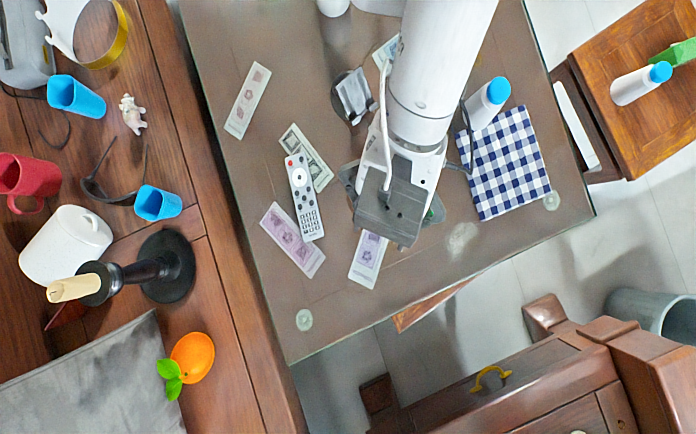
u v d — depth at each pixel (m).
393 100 0.304
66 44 0.806
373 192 0.301
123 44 0.819
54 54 0.822
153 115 0.817
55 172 0.795
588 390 0.794
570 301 1.188
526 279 1.190
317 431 1.172
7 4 0.749
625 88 0.778
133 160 0.813
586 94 0.833
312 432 1.172
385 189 0.279
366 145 0.362
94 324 0.799
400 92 0.292
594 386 0.794
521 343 1.183
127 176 0.812
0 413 0.532
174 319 0.800
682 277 1.191
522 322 1.185
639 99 0.817
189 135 0.815
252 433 0.791
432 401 0.916
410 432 0.836
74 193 0.810
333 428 1.172
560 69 0.883
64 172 0.812
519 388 0.798
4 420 0.530
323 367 1.180
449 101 0.287
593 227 1.197
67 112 0.817
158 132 0.815
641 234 1.196
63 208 0.719
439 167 0.346
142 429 0.649
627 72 0.819
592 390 0.795
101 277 0.571
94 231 0.743
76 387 0.602
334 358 1.181
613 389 0.794
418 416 0.882
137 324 0.738
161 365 0.700
